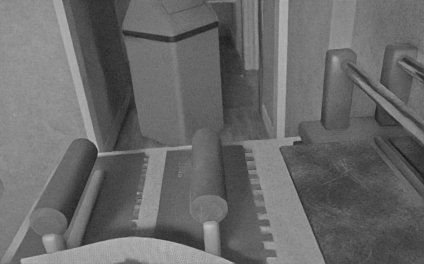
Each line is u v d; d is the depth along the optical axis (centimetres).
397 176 37.9
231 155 48.8
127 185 44.7
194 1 185.0
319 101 115.7
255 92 267.0
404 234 30.2
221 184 32.3
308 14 120.0
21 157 175.3
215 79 202.6
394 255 28.5
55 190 32.4
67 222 31.1
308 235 35.6
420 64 39.3
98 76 196.0
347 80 43.8
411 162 39.1
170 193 42.7
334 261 28.4
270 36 187.8
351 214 32.7
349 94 44.6
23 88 159.4
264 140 51.8
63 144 172.7
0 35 148.7
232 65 322.6
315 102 120.0
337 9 94.4
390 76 43.8
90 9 191.2
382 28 72.2
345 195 35.0
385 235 30.3
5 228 158.7
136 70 197.3
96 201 42.4
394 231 30.6
